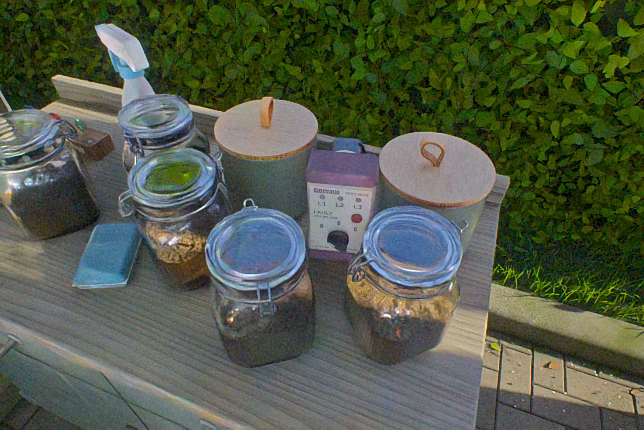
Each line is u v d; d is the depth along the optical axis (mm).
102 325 509
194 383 460
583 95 1304
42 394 905
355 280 399
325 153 502
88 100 872
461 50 1296
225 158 568
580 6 1139
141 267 574
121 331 504
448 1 1345
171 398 454
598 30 1206
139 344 492
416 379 465
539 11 1222
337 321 517
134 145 552
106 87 843
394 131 1720
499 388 1312
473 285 558
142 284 553
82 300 535
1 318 515
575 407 1272
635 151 1296
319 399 449
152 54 1789
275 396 450
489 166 523
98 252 558
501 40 1255
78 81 859
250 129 577
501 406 1272
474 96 1503
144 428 722
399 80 1457
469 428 429
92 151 725
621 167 1328
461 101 1431
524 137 1446
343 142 569
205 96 1850
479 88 1397
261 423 431
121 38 583
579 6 1139
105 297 538
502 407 1270
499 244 1617
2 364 828
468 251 600
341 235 536
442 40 1405
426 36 1390
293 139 561
